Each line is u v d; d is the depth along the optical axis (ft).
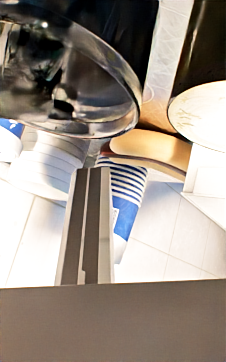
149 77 1.129
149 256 3.323
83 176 0.391
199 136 0.661
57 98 0.539
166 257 3.604
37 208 2.176
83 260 0.279
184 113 0.591
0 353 0.186
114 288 0.213
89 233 0.307
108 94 0.484
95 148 1.940
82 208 0.339
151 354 0.181
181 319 0.195
